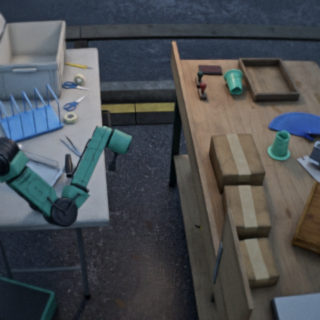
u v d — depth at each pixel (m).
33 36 2.644
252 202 1.791
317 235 1.681
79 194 1.591
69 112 2.388
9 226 1.901
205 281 2.318
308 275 1.668
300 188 1.959
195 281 2.317
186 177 2.790
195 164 1.926
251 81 2.381
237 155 1.931
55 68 2.329
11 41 2.650
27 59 2.693
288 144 2.046
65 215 1.549
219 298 1.544
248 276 1.591
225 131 2.181
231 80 2.351
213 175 1.991
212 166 2.017
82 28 3.436
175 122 2.753
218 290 1.557
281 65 2.516
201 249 2.449
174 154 2.914
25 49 2.694
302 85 2.460
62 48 2.557
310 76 2.522
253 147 1.967
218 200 1.900
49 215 1.536
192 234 2.513
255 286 1.615
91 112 2.394
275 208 1.881
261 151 2.101
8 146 1.457
